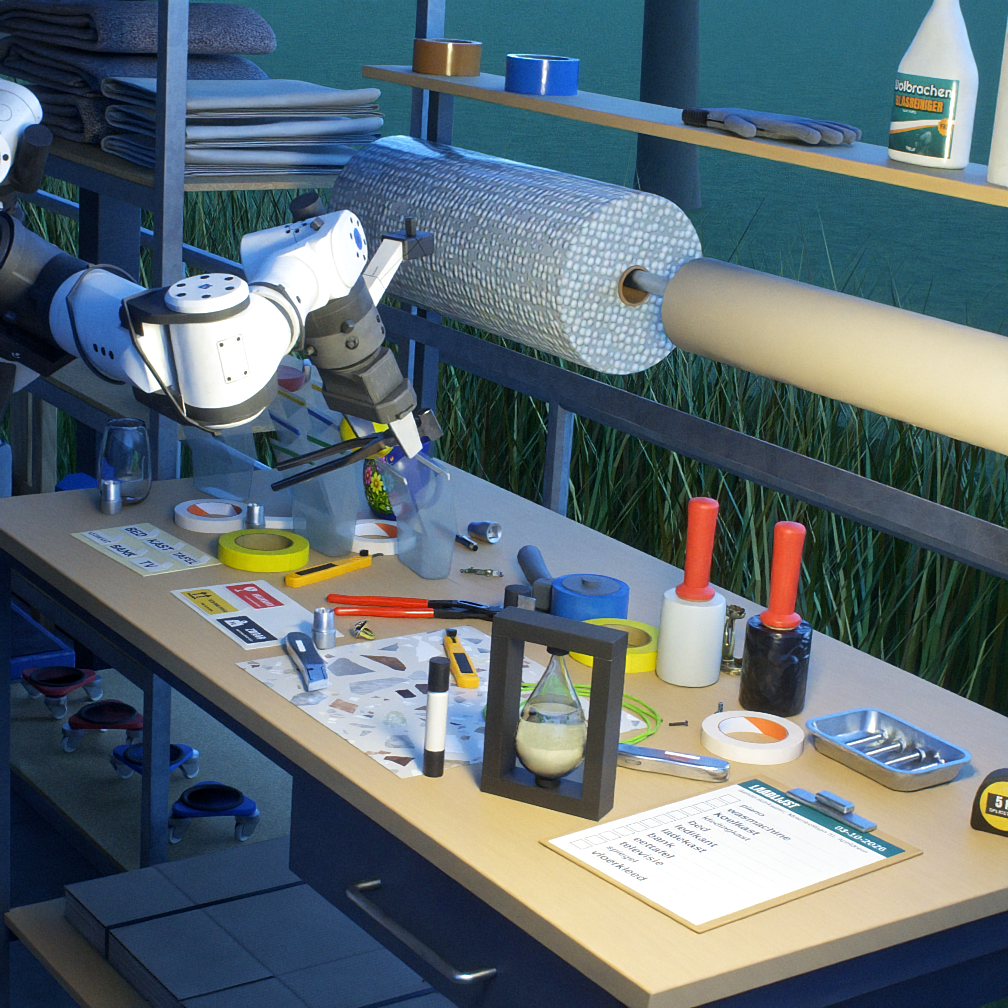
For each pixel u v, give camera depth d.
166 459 3.386
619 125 2.751
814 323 2.392
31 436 5.030
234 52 3.757
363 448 2.338
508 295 2.769
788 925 1.959
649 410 2.520
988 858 2.131
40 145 2.550
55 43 3.738
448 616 2.721
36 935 3.187
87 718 4.119
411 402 2.275
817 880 2.046
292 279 2.064
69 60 3.700
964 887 2.063
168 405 1.974
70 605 2.831
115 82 3.555
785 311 2.433
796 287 2.461
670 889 2.005
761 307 2.463
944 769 2.280
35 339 2.179
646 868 2.046
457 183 2.906
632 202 2.699
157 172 3.271
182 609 2.693
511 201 2.798
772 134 2.569
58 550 2.892
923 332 2.280
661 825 2.144
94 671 4.377
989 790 2.176
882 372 2.299
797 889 2.024
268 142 3.420
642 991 1.831
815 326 2.389
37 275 2.103
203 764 4.114
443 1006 2.960
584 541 3.100
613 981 1.865
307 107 3.469
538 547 3.056
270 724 2.355
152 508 3.114
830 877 2.054
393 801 2.168
